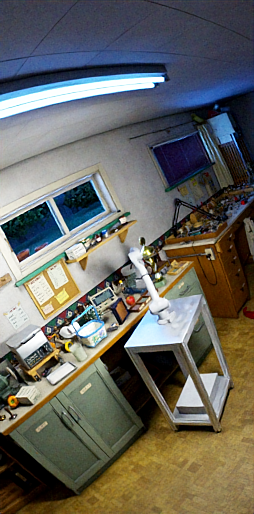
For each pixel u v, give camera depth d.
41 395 1.626
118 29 0.713
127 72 1.105
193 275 2.527
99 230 2.623
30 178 2.281
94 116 1.910
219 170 3.994
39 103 0.930
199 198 3.693
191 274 2.510
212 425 1.738
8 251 2.120
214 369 2.416
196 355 2.493
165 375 2.435
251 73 2.173
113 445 1.864
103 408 1.851
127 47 0.894
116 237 2.795
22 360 1.771
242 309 3.036
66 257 2.447
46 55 0.716
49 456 1.549
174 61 1.259
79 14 0.544
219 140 3.901
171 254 3.139
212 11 0.714
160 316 1.762
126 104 1.937
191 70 1.550
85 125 2.085
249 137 4.179
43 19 0.503
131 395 2.309
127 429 1.962
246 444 1.536
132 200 2.960
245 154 4.091
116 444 1.876
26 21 0.480
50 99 0.958
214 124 3.801
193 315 1.697
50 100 0.959
